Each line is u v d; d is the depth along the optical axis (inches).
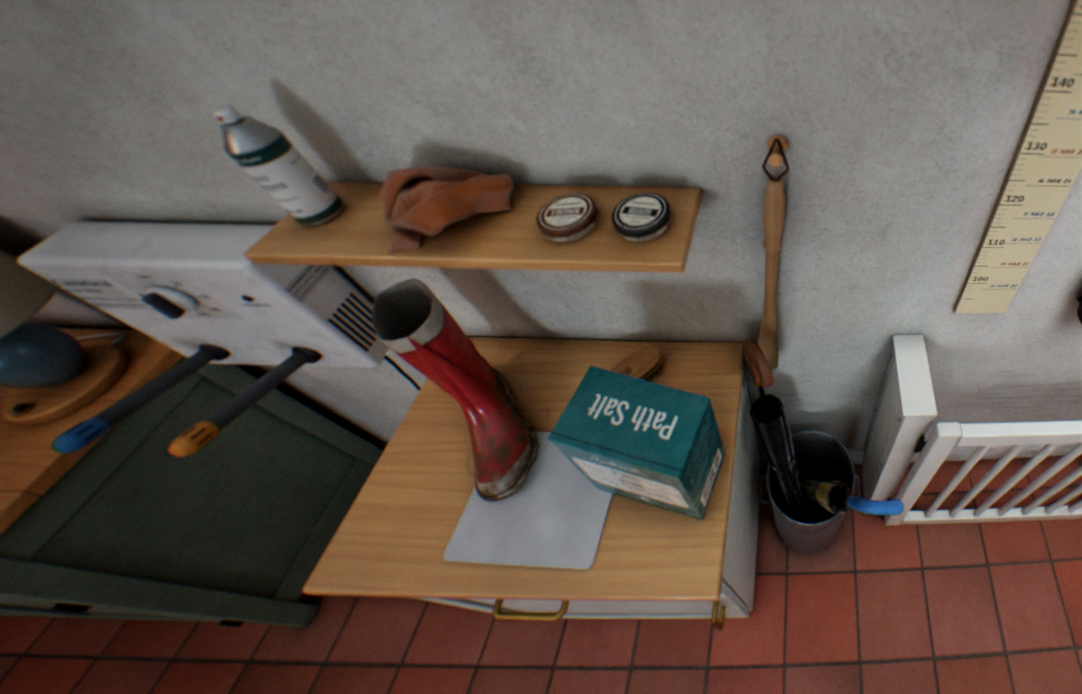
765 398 39.29
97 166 24.51
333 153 24.50
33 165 24.30
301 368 41.39
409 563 26.31
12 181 25.05
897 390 37.35
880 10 20.34
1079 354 42.76
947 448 34.95
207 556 36.69
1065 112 23.73
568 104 23.01
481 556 26.76
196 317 28.73
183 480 35.31
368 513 27.97
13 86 20.93
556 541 27.63
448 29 20.10
